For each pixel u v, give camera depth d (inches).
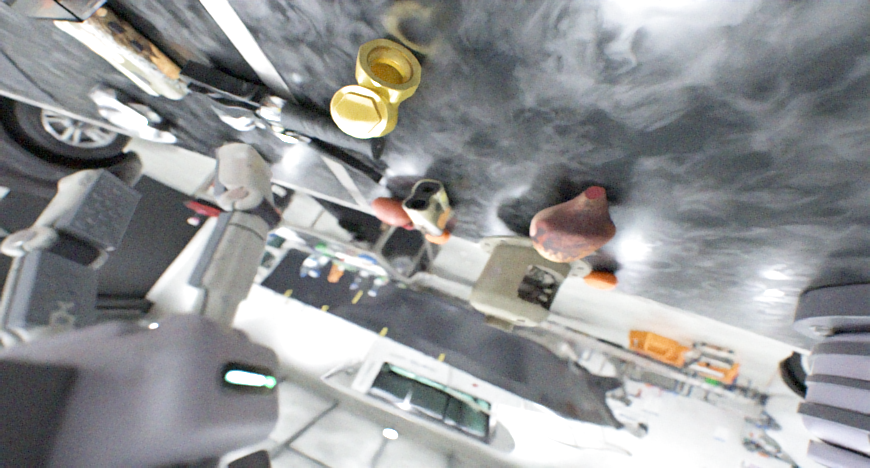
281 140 18.09
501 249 17.94
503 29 6.85
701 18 5.40
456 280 269.65
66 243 3.34
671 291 20.01
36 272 2.90
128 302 321.33
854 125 6.24
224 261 2.90
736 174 8.56
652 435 306.89
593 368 326.66
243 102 12.54
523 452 306.72
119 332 2.21
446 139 11.91
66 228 3.35
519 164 11.83
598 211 11.38
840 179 7.56
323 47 9.37
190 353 1.98
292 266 211.38
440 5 6.81
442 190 15.81
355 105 7.96
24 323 2.55
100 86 18.99
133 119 19.87
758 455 298.78
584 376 215.62
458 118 10.42
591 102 7.92
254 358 2.56
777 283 13.91
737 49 5.66
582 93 7.75
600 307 164.95
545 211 12.75
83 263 3.51
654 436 306.58
